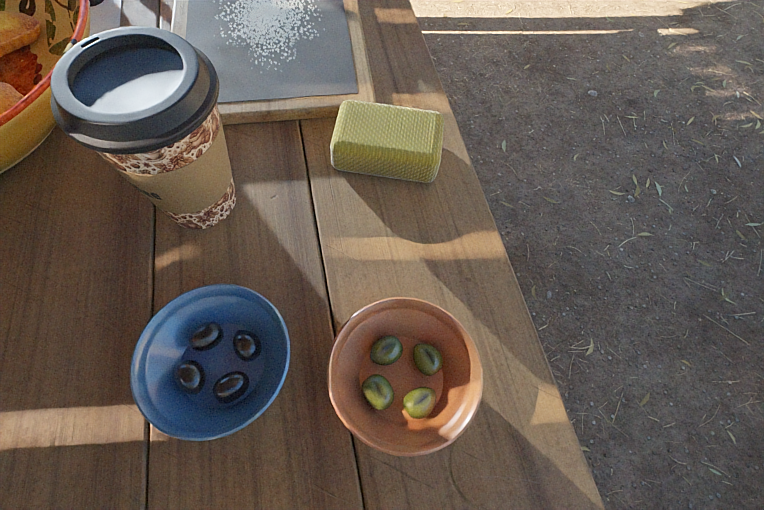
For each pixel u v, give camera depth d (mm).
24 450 241
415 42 411
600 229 1414
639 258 1370
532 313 1272
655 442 1125
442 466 246
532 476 245
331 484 239
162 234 306
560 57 1792
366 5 433
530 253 1362
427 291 295
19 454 241
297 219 316
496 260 308
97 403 254
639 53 1819
